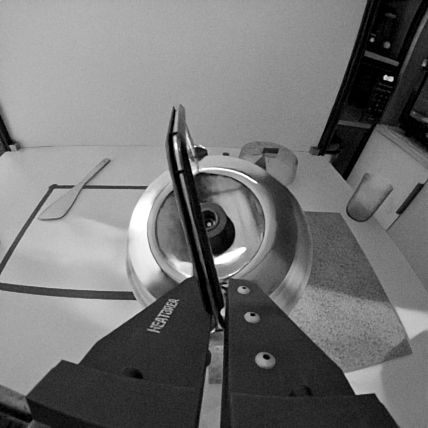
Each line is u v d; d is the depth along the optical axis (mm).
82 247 421
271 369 53
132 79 609
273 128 753
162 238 152
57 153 695
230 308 82
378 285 392
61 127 689
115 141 747
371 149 865
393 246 480
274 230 142
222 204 164
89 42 522
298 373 51
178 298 87
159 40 541
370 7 457
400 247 716
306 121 738
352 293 379
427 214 606
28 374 241
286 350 60
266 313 80
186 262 144
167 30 525
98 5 460
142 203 168
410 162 672
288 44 563
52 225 456
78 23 482
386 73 653
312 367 53
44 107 632
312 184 655
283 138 782
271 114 716
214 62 593
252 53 580
